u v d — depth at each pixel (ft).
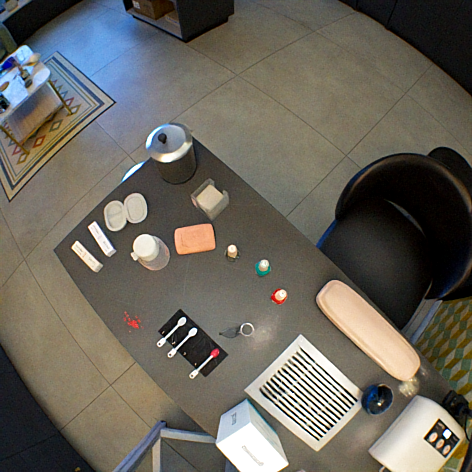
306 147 5.472
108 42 6.606
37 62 4.636
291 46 6.367
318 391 2.034
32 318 4.563
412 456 1.530
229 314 2.218
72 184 5.310
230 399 2.032
